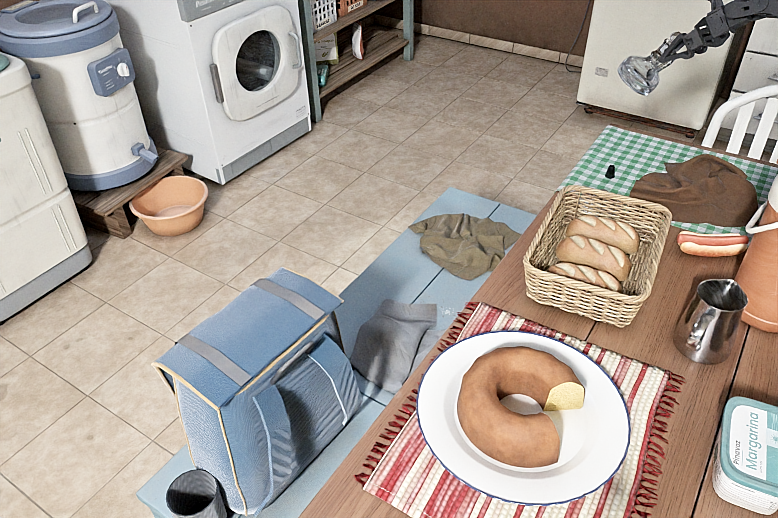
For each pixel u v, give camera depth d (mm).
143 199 2598
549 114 3258
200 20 2367
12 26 2113
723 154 1457
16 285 2131
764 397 931
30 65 2144
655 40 2791
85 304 2244
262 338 993
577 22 3563
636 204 1184
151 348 2074
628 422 877
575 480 816
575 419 900
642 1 2733
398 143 3072
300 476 1193
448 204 1866
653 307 1081
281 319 1026
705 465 849
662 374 964
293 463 1129
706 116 2912
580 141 3039
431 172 2858
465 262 1631
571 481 815
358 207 2661
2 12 2228
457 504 811
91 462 1752
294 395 1046
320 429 1162
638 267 1153
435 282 1604
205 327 1018
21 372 2009
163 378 1021
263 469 1045
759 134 1567
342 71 3412
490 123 3199
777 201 924
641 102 2977
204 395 919
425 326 1454
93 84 2230
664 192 1289
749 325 1056
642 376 962
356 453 876
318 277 2325
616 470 820
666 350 1006
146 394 1929
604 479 813
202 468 1092
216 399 915
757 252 986
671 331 1037
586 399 922
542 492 803
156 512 1161
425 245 1687
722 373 967
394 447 877
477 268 1632
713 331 944
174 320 2171
